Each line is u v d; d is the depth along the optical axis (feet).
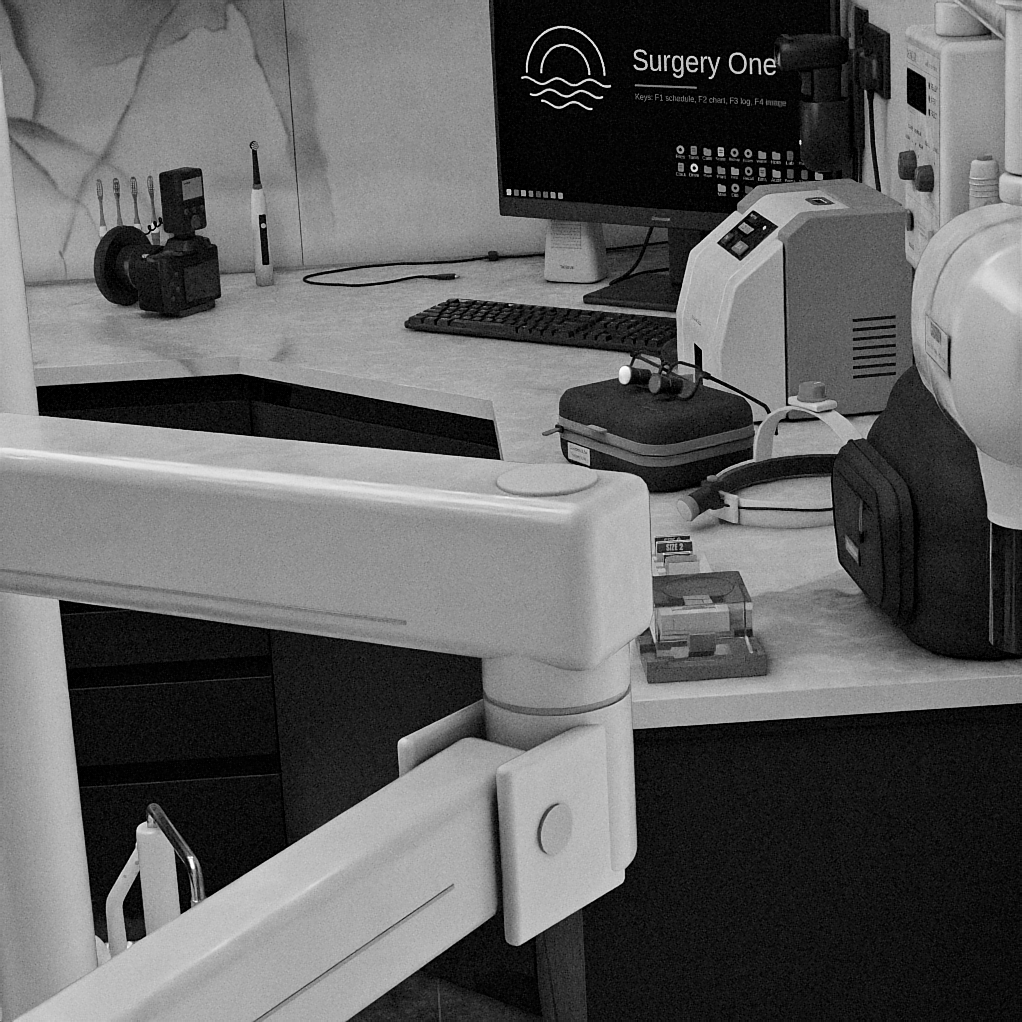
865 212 10.112
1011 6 5.446
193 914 3.486
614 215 12.628
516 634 3.852
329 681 12.210
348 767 12.277
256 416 12.079
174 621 12.387
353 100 13.628
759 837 7.614
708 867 7.633
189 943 3.413
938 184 8.678
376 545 3.928
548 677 3.862
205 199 13.736
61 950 5.057
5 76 13.486
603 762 3.922
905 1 10.474
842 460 8.050
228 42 13.501
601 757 3.915
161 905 6.147
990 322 5.385
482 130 13.714
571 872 3.899
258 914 3.467
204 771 12.736
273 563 4.032
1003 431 5.446
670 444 9.358
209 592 4.110
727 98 12.076
